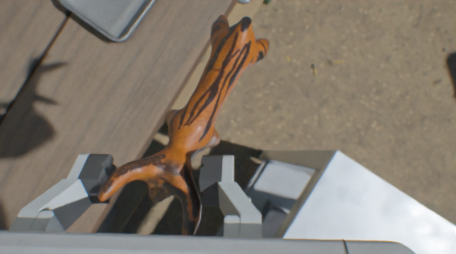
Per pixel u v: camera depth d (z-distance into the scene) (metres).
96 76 0.485
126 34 0.464
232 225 0.121
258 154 1.239
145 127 0.481
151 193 0.166
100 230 1.048
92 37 0.488
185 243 0.108
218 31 0.159
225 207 0.140
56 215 0.137
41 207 0.129
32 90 0.484
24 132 0.481
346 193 0.455
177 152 0.155
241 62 0.153
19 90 0.489
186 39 0.488
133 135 0.480
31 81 0.485
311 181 0.488
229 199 0.131
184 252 0.105
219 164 0.145
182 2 0.491
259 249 0.106
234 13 1.133
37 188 0.476
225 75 0.154
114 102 0.483
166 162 0.151
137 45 0.487
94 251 0.106
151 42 0.487
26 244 0.109
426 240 0.452
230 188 0.135
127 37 0.467
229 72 0.154
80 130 0.481
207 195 0.145
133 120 0.481
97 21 0.486
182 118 0.163
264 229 0.964
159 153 0.154
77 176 0.143
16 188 0.476
